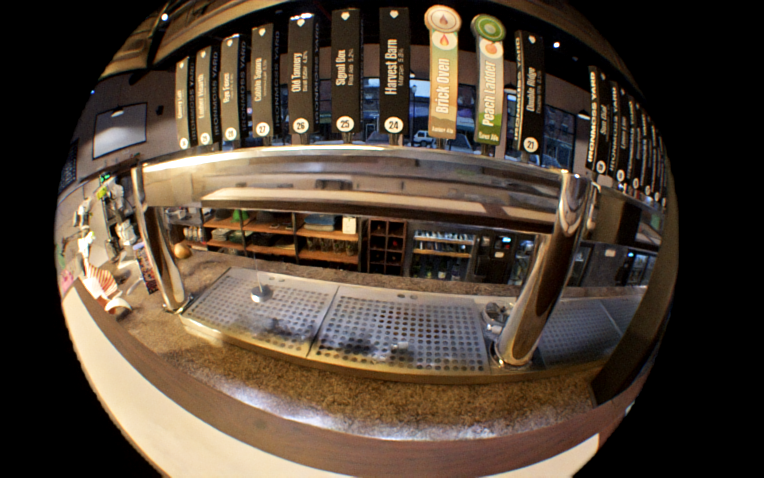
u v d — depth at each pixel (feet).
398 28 1.180
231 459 0.413
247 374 1.718
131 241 3.105
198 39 9.436
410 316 2.373
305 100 1.519
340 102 1.499
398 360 1.874
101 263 4.562
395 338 2.202
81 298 0.744
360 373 1.801
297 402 1.549
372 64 20.512
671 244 0.549
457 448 0.498
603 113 1.057
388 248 6.999
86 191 4.706
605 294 2.516
